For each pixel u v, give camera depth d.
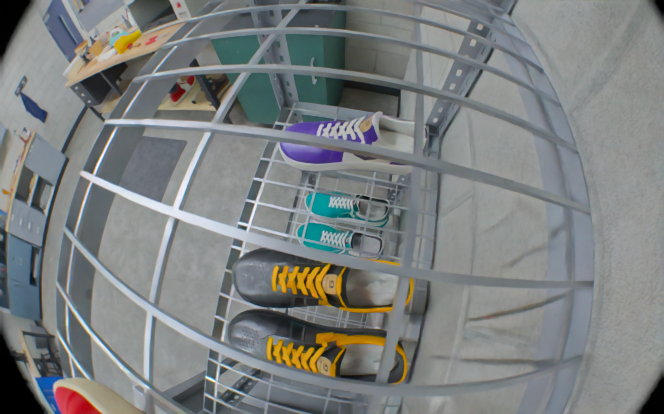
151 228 1.299
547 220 0.140
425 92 0.119
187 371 0.959
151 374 0.065
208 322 1.103
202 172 1.456
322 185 1.421
